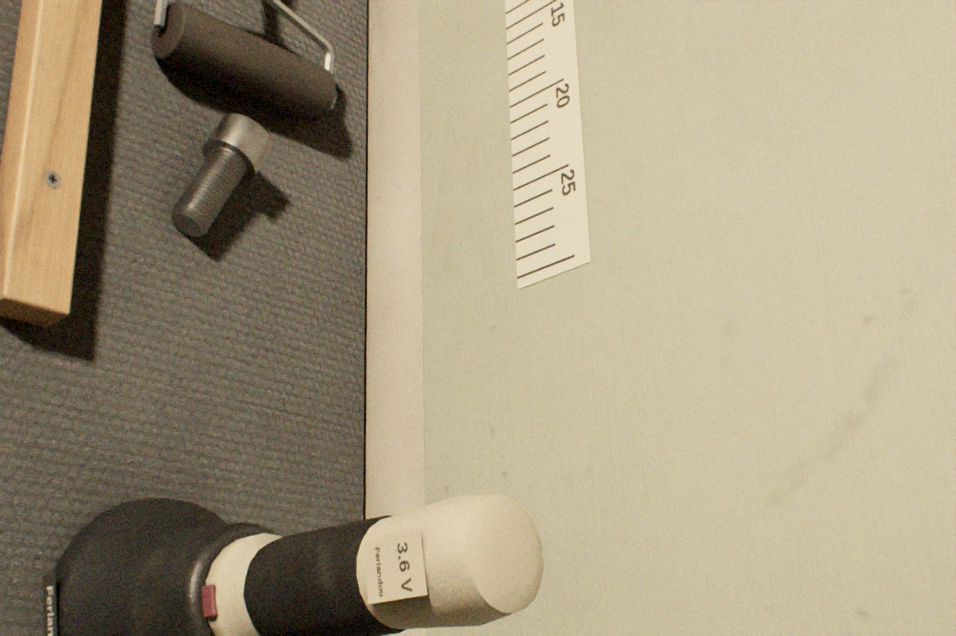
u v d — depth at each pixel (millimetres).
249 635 415
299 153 626
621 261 493
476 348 545
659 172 490
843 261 417
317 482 576
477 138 581
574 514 479
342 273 628
